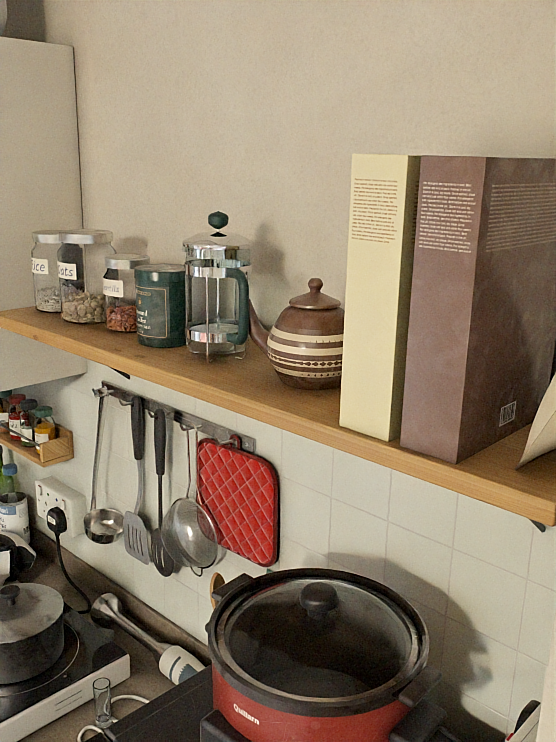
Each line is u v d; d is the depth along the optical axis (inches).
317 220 39.14
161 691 51.59
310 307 33.22
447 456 26.46
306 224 39.71
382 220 26.42
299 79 38.15
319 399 32.93
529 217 26.42
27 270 51.98
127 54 47.26
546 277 28.60
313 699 28.15
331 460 41.33
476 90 31.71
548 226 27.76
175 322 40.53
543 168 26.42
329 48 36.50
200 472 48.92
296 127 38.90
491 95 31.29
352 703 27.67
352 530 41.25
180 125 45.10
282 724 28.25
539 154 30.38
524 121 30.54
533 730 25.64
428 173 24.79
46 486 62.97
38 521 68.56
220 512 48.21
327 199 38.41
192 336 37.91
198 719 35.51
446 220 24.67
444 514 36.72
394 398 27.86
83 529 61.99
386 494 39.05
